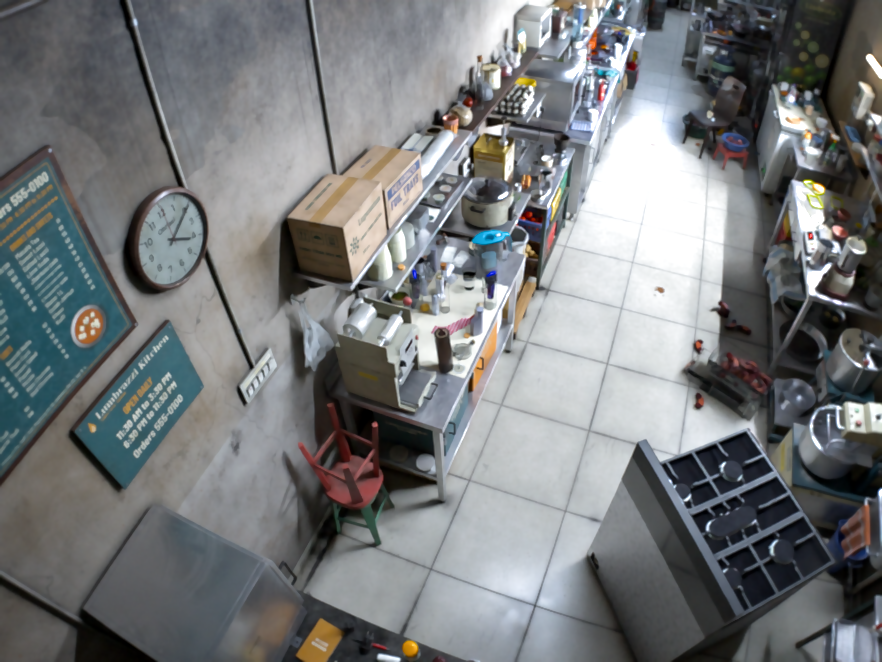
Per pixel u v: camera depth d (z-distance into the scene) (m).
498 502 3.254
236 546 1.641
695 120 5.827
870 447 2.488
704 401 3.701
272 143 1.866
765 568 2.011
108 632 1.575
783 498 2.221
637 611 2.450
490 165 3.892
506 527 3.143
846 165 4.458
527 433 3.581
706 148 6.149
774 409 3.432
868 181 3.953
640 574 2.348
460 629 2.743
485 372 3.549
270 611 1.657
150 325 1.549
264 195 1.910
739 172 5.788
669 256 4.772
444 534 3.123
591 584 2.885
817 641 2.516
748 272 4.619
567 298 4.428
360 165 2.382
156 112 1.346
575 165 4.706
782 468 2.988
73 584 1.406
